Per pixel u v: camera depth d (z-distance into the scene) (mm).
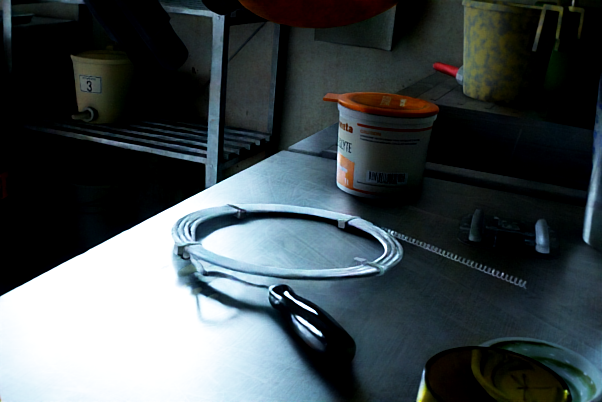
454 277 709
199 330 573
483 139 1570
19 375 491
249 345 558
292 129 2474
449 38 2193
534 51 1606
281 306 592
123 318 581
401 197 919
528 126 1527
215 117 2094
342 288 667
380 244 777
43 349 526
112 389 487
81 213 2506
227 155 2204
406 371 539
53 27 2580
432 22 2199
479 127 1567
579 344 595
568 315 646
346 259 732
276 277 633
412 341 583
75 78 2422
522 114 1563
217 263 648
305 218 835
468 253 772
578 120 1559
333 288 666
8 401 461
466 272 723
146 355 532
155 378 504
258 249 738
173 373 512
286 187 939
